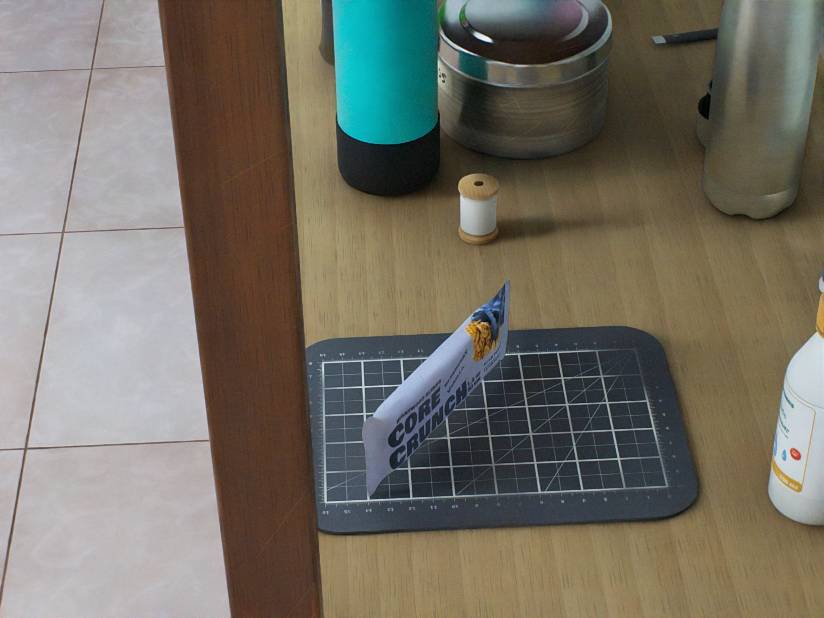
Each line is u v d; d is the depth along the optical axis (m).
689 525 1.022
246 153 0.698
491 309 1.091
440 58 1.313
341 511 1.030
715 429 1.085
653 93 1.388
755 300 1.183
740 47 1.169
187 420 1.489
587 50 1.277
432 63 1.228
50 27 2.011
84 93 1.899
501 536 1.017
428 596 0.982
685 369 1.129
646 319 1.169
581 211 1.266
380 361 1.135
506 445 1.072
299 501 0.822
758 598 0.977
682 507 1.029
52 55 1.962
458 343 1.064
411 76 1.216
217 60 0.670
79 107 1.877
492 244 1.236
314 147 1.335
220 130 0.690
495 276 1.208
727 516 1.027
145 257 1.668
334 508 1.032
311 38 1.462
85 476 1.438
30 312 1.606
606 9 1.322
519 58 1.267
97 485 1.430
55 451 1.462
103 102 1.884
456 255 1.227
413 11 1.186
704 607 0.973
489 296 1.191
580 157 1.319
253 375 0.771
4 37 1.995
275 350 0.763
